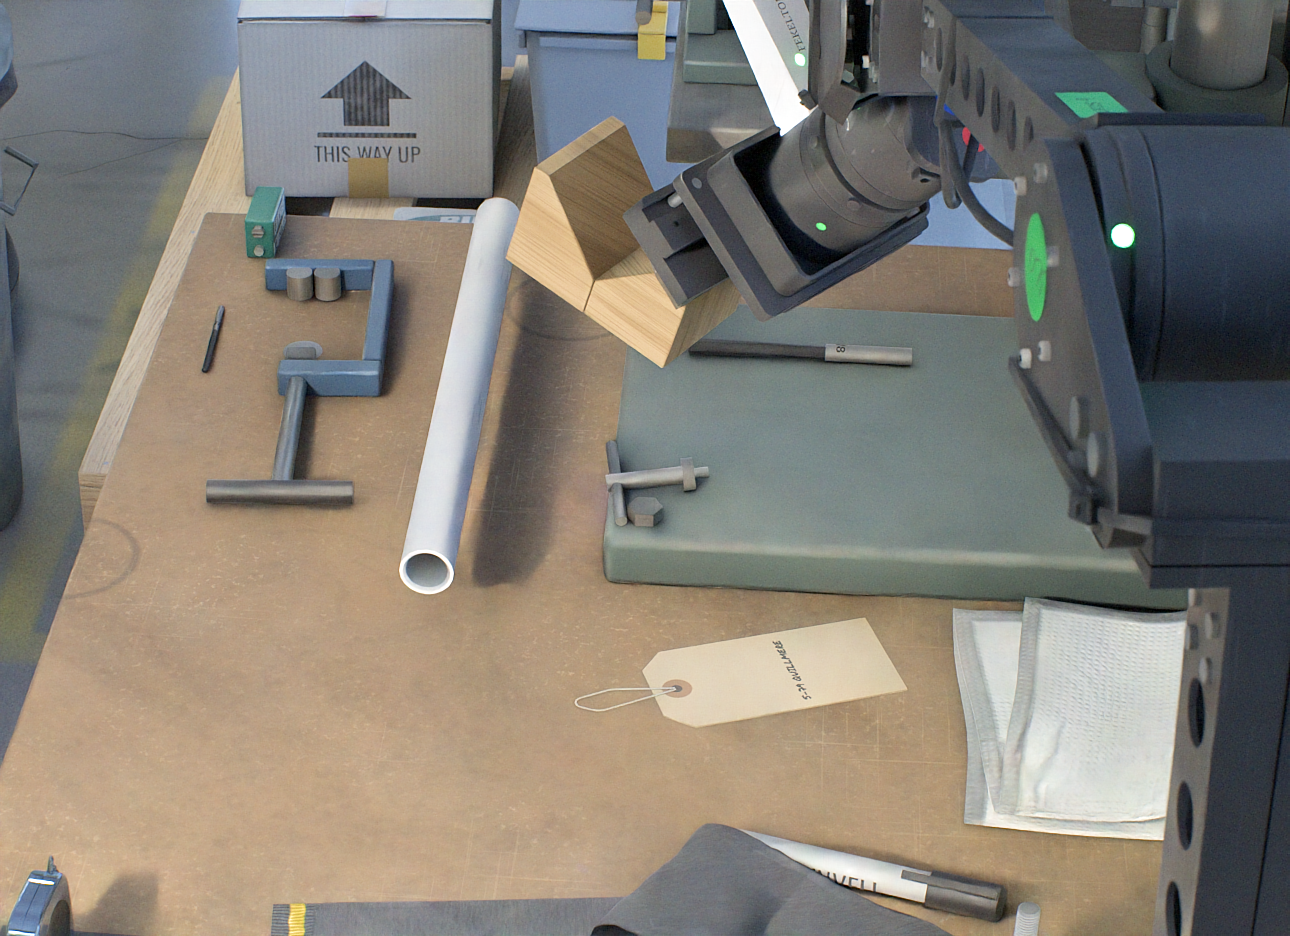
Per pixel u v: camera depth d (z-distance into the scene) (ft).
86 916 4.163
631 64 10.603
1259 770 2.097
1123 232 2.178
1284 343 2.203
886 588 4.829
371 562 4.902
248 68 11.161
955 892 4.182
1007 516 4.880
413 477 5.115
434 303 5.607
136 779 4.420
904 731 4.559
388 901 4.202
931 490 4.940
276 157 11.381
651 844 4.327
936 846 4.334
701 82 4.584
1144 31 7.485
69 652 4.678
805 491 4.930
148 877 4.237
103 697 4.584
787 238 3.929
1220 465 1.995
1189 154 2.213
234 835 4.320
